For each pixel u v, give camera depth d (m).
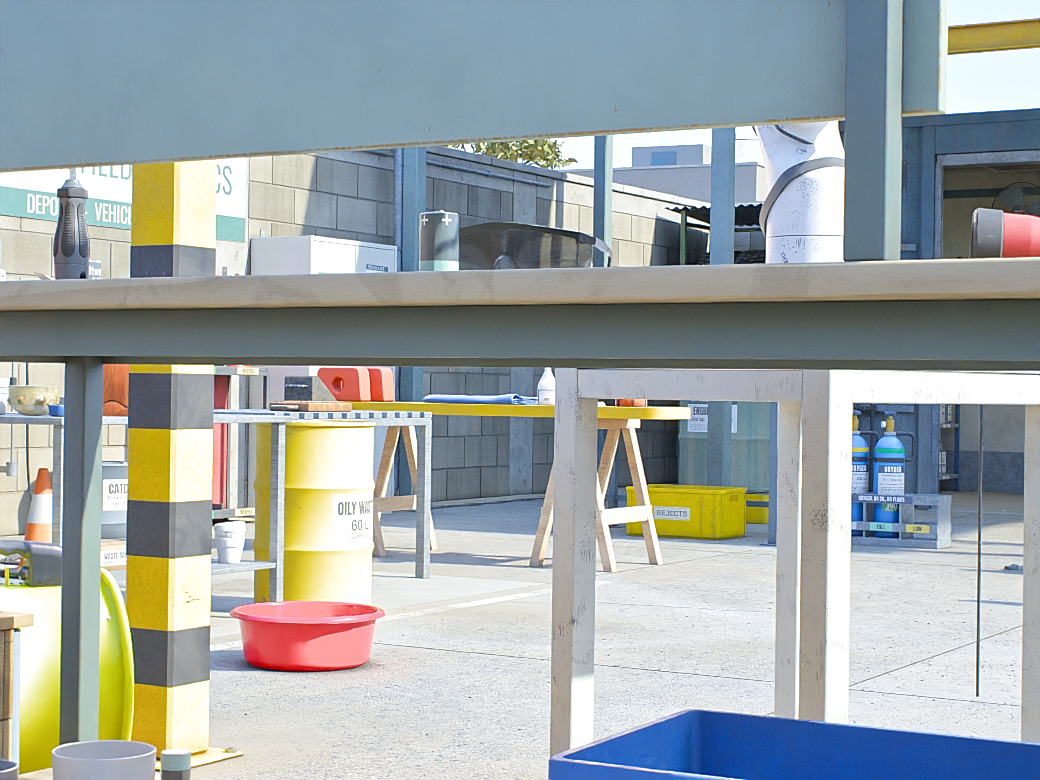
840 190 2.221
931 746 1.712
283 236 10.525
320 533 5.911
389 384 8.388
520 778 3.507
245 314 1.551
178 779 2.130
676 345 1.354
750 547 8.767
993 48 9.906
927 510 11.744
